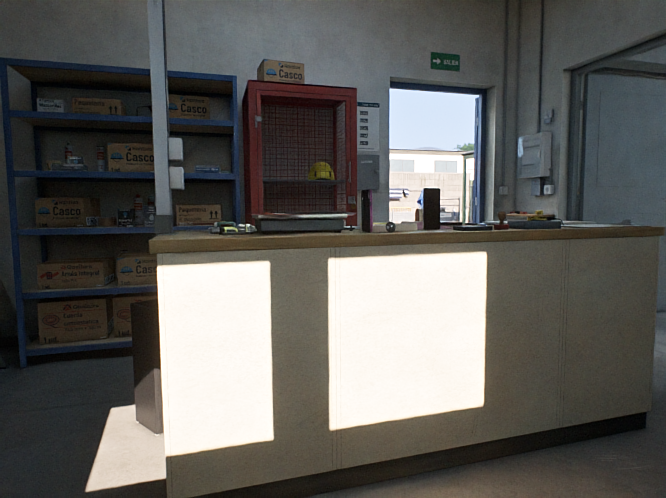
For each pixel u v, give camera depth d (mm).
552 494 1455
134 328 1920
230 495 1377
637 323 1797
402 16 3729
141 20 3158
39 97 3014
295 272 1363
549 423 1704
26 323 3098
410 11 3746
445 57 3872
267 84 2897
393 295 1467
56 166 2757
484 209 4272
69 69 2625
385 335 1470
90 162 3135
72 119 2652
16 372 2596
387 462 1530
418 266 1485
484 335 1585
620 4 3076
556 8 3635
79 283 2799
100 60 3103
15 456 1707
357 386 1455
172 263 1256
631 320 1786
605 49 3202
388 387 1488
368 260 1431
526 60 3993
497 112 4072
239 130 3415
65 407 2128
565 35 3553
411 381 1512
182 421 1299
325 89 3012
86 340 2858
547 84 3756
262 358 1354
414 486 1503
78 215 2826
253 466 1373
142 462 1659
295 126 3539
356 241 1411
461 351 1562
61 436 1855
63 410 2097
